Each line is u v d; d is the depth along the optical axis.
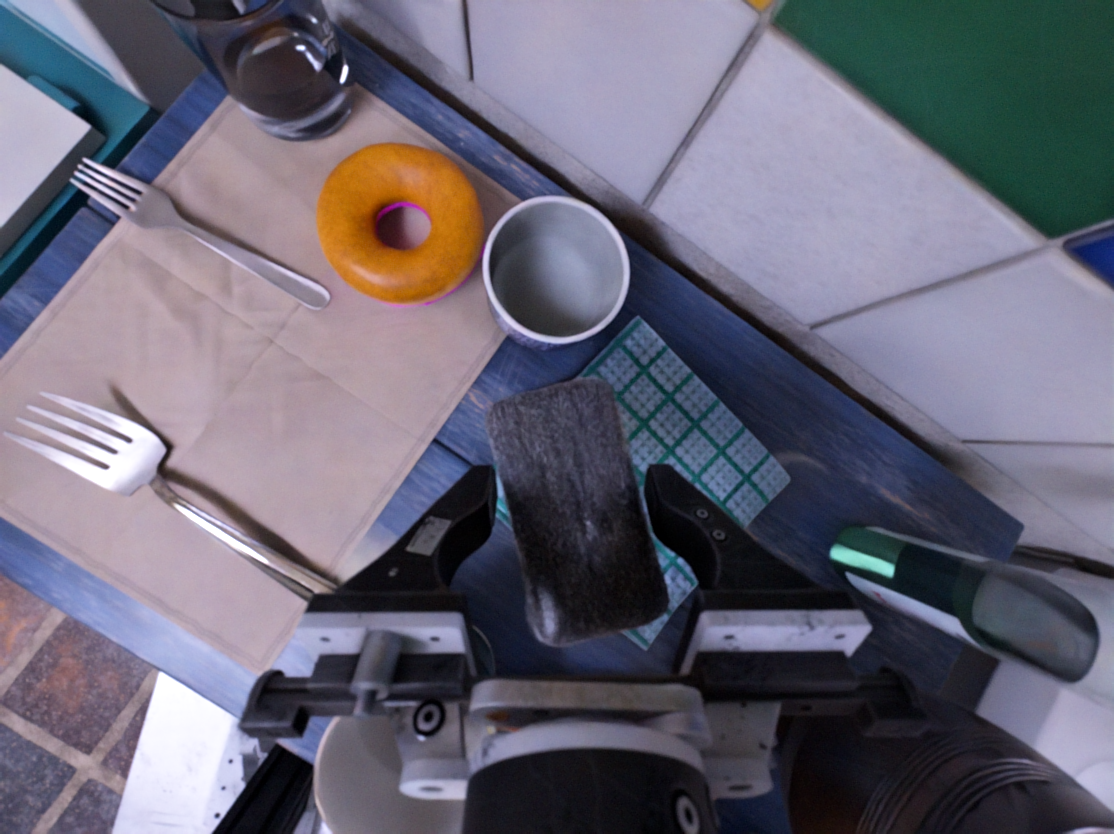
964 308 0.233
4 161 0.339
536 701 0.098
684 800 0.085
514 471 0.175
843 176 0.209
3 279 0.351
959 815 0.174
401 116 0.309
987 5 0.134
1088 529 0.339
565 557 0.168
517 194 0.317
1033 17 0.130
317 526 0.287
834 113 0.187
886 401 0.371
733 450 0.314
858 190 0.211
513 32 0.251
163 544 0.277
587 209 0.253
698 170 0.259
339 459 0.291
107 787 0.993
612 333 0.319
